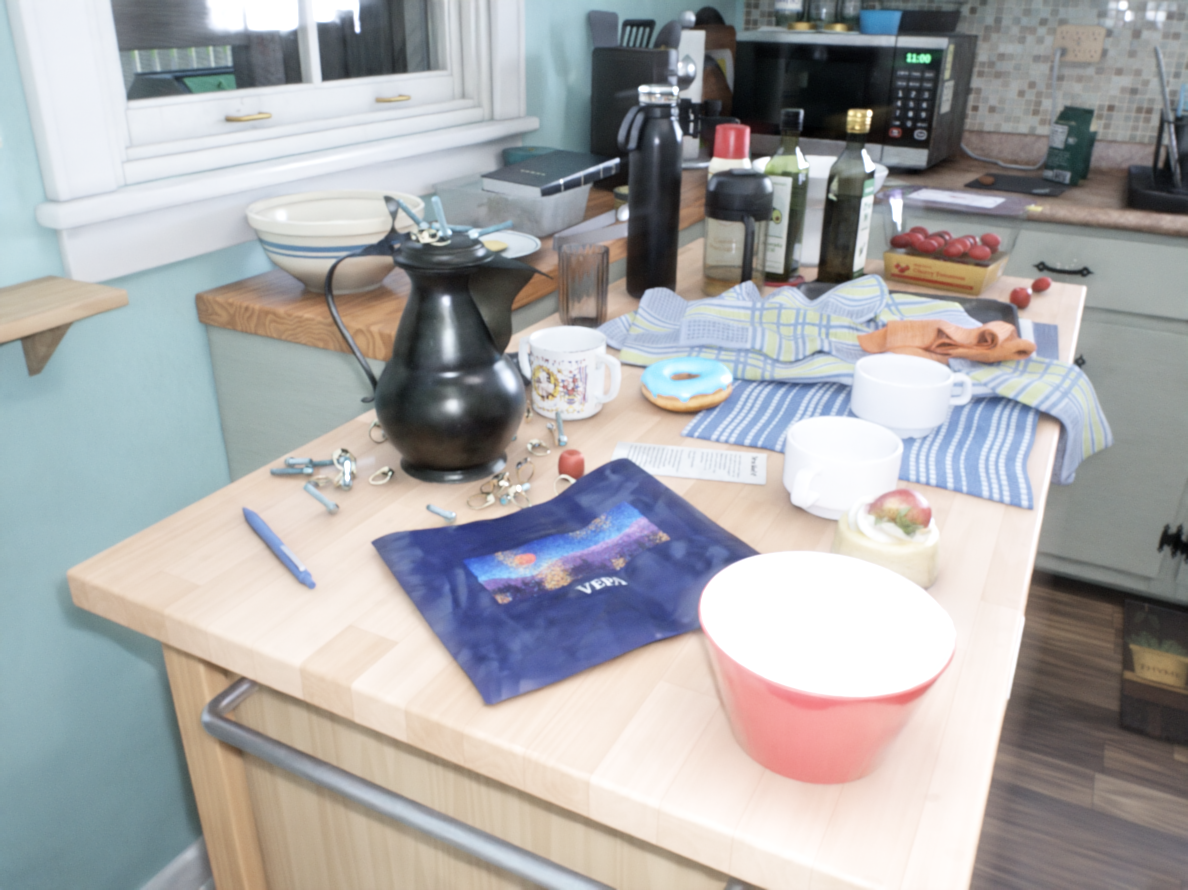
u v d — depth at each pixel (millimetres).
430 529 759
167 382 1270
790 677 599
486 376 818
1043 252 2079
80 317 995
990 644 646
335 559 733
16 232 1046
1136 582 2260
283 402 1288
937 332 1092
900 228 2212
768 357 1106
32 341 1065
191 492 1346
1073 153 2204
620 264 1675
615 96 1884
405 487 842
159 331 1242
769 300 1285
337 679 607
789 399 1034
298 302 1241
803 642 606
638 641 630
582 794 538
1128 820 1676
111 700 1294
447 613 658
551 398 968
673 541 732
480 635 636
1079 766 1797
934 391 913
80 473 1181
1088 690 1998
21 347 1079
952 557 747
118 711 1309
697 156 2295
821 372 1046
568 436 945
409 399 808
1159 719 1903
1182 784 1755
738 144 1410
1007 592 703
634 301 1368
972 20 2510
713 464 890
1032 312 1347
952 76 2316
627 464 827
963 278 1417
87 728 1268
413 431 812
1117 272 2026
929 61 2203
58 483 1157
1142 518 2188
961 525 793
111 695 1293
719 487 850
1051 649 2126
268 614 667
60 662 1210
